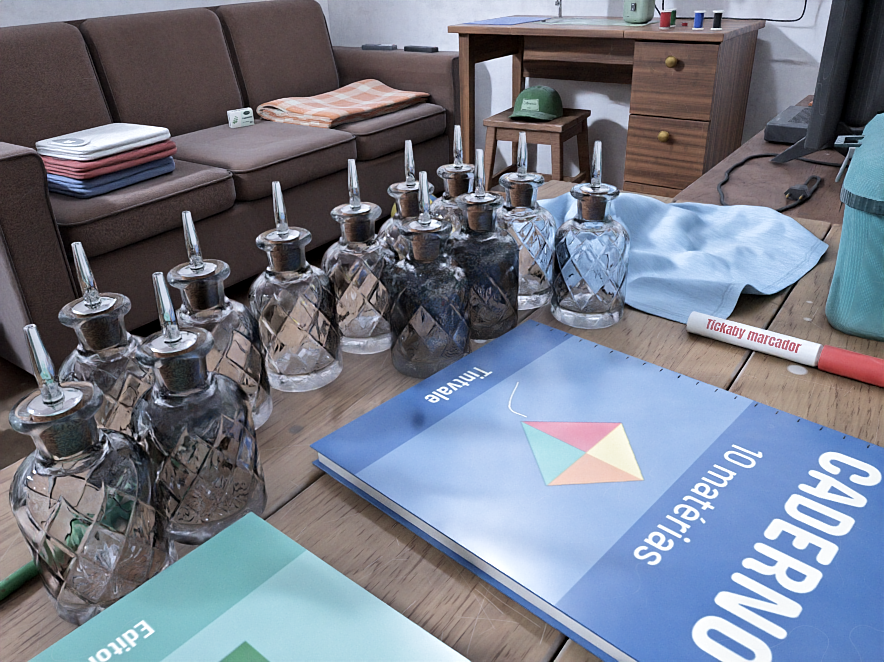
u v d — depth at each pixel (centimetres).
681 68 207.1
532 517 33.7
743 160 128.1
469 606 30.8
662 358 48.8
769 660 26.4
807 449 37.4
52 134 222.7
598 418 40.6
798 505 33.7
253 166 217.3
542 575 30.5
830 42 106.1
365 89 297.9
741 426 39.4
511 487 35.6
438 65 286.4
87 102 230.7
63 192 192.6
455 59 285.3
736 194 112.3
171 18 253.0
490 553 31.7
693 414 40.6
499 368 45.9
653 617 28.3
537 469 36.8
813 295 56.6
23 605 31.6
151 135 199.4
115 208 184.0
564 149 291.7
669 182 223.0
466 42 246.2
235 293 236.4
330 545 34.3
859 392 44.2
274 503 37.1
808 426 39.1
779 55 232.2
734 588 29.4
